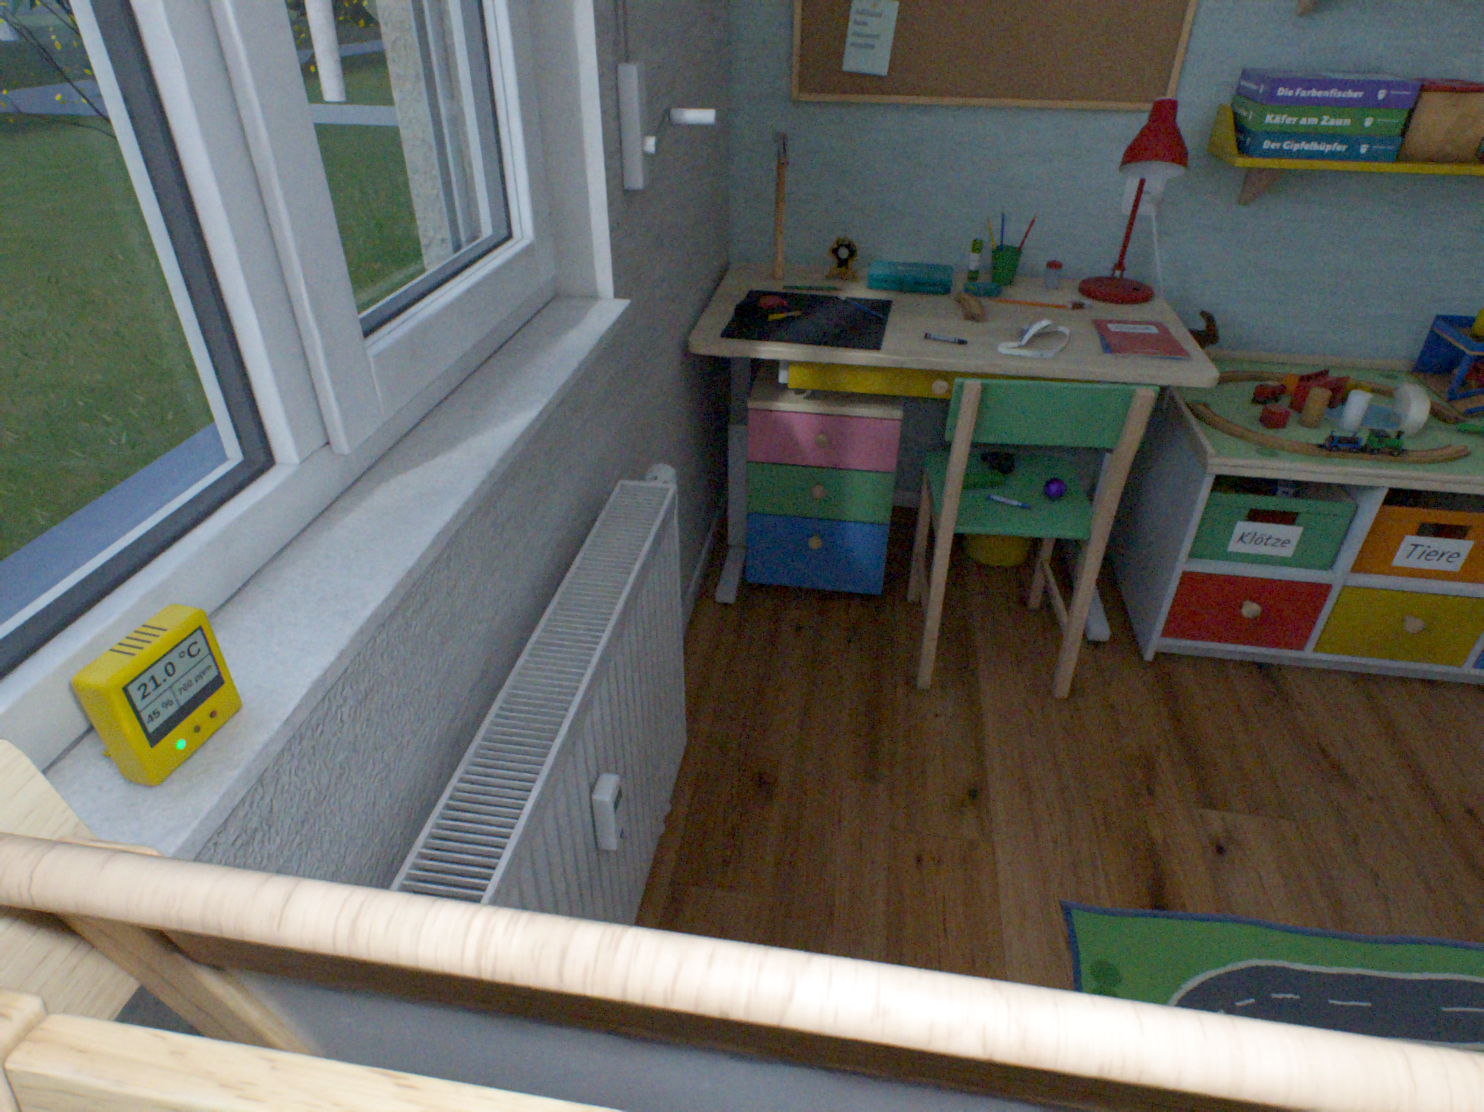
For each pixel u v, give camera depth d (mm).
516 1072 323
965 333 1888
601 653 1020
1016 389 1596
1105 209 2147
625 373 1469
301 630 680
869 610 2231
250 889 207
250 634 676
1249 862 1611
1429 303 2150
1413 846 1644
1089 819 1690
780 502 2085
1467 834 1668
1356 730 1894
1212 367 1739
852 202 2228
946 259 2267
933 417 2505
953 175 2158
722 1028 243
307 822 692
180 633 546
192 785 552
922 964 1441
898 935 1484
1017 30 1968
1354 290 2160
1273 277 2172
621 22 1277
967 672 2039
